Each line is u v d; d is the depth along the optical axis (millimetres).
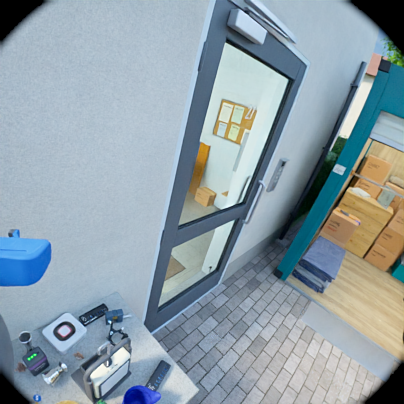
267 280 2613
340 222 3080
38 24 393
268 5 836
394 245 3209
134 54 589
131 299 1237
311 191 3930
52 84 486
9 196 537
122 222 891
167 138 840
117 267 1008
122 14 507
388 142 1728
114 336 897
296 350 1880
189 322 1904
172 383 794
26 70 430
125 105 653
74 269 826
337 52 1611
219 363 1648
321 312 2323
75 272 837
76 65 502
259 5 750
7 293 655
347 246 3707
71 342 792
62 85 503
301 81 1419
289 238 3599
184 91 783
